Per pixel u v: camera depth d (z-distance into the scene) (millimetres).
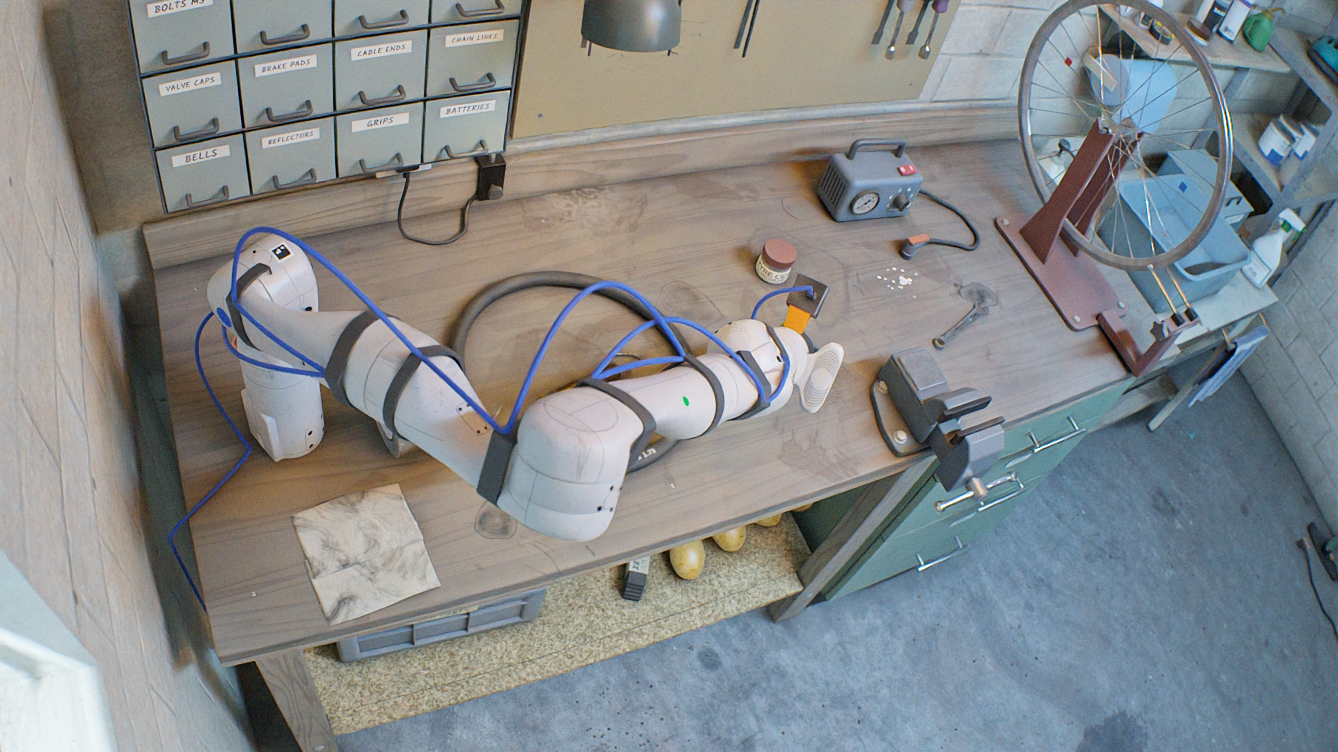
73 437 837
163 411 1657
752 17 1318
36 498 643
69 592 671
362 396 842
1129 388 2449
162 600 1149
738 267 1492
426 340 850
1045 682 2057
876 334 1448
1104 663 2099
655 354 1365
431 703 1696
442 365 839
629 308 1411
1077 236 1559
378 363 830
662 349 1372
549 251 1459
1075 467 2482
